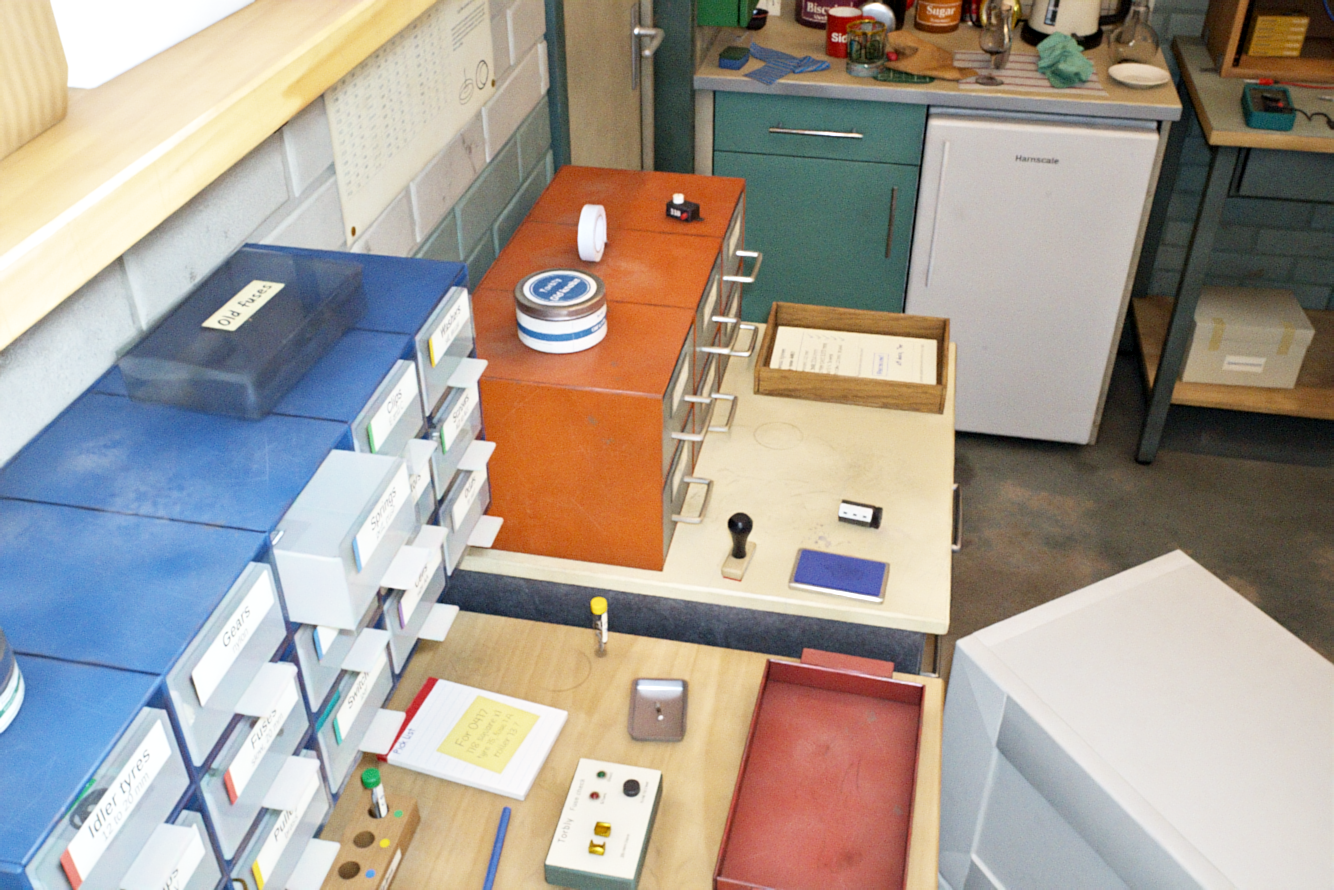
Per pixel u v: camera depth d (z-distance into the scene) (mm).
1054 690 1366
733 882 1018
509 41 1481
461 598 1359
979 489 2926
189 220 855
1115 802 1248
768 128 2738
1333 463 3006
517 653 1277
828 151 2740
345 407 742
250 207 934
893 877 1053
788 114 2711
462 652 1279
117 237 371
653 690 1233
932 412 1535
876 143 2708
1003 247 2756
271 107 451
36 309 340
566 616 1342
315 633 707
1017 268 2778
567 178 1593
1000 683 1376
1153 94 2564
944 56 2707
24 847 487
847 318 1676
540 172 1659
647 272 1379
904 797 1121
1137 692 1363
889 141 2700
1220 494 2907
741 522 1261
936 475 1433
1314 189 2543
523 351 1241
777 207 2839
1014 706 1360
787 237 2876
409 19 563
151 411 739
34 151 386
